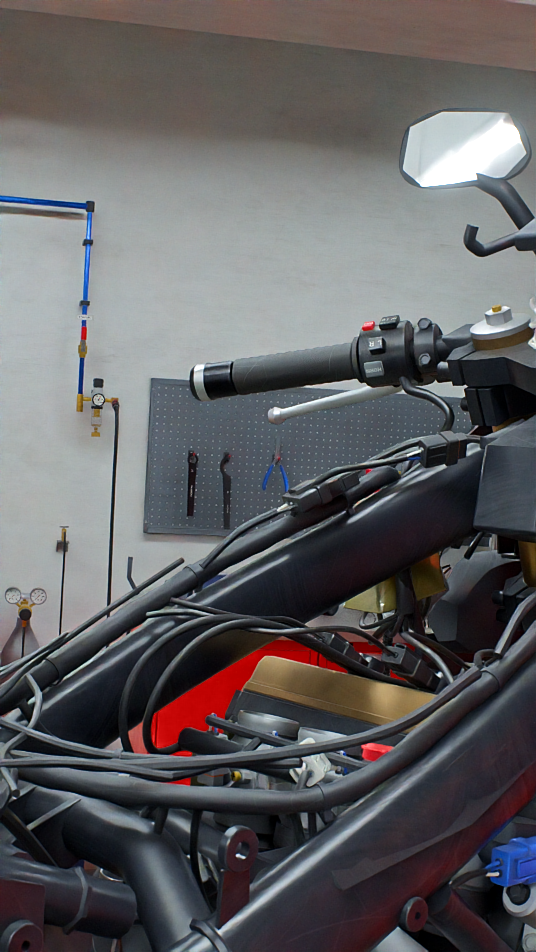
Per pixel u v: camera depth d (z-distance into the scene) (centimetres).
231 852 62.9
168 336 488.1
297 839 69.4
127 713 91.0
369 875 66.7
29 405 479.4
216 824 95.9
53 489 482.8
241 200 490.7
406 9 266.1
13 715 89.2
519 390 111.8
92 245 480.7
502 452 100.1
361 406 502.2
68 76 475.6
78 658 92.2
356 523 104.2
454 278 509.1
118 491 487.7
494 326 112.3
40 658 89.0
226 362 125.8
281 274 495.3
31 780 70.0
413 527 105.5
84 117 477.5
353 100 497.1
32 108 473.7
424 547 106.3
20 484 480.4
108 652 94.2
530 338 111.9
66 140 476.7
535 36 279.1
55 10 281.0
